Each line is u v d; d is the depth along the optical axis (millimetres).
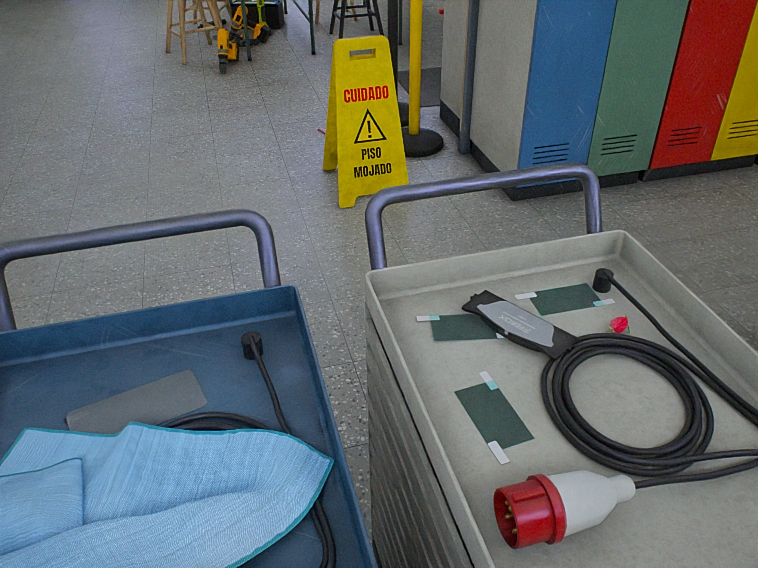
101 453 677
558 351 781
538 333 807
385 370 827
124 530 572
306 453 668
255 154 2992
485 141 2754
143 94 3658
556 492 567
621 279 926
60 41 4579
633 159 2609
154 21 4974
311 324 2001
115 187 2745
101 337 811
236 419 713
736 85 2534
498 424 710
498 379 766
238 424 713
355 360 1869
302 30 4693
